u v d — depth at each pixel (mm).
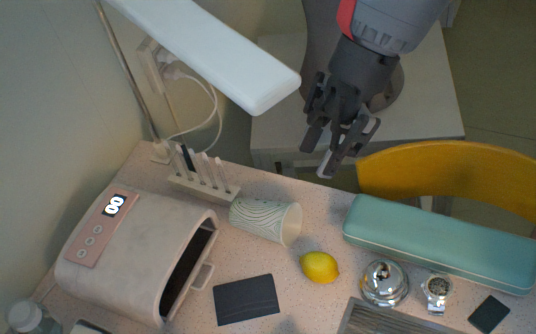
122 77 1123
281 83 574
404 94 1316
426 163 1066
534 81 2150
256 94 568
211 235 1035
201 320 955
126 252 944
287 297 959
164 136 1314
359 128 674
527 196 1032
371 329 907
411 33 646
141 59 1151
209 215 1001
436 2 631
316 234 1024
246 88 575
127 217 986
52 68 949
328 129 1284
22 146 929
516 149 1976
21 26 870
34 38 899
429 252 914
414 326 928
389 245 939
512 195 1053
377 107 1285
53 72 953
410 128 1253
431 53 1384
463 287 927
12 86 882
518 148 1978
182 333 946
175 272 999
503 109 2090
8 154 907
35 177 973
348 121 713
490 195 1082
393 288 902
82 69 1014
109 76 1086
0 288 960
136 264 928
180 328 952
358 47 667
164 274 910
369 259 980
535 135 2001
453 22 2407
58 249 1071
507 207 1078
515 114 2068
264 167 1343
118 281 923
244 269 1002
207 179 1095
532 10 2384
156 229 963
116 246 953
